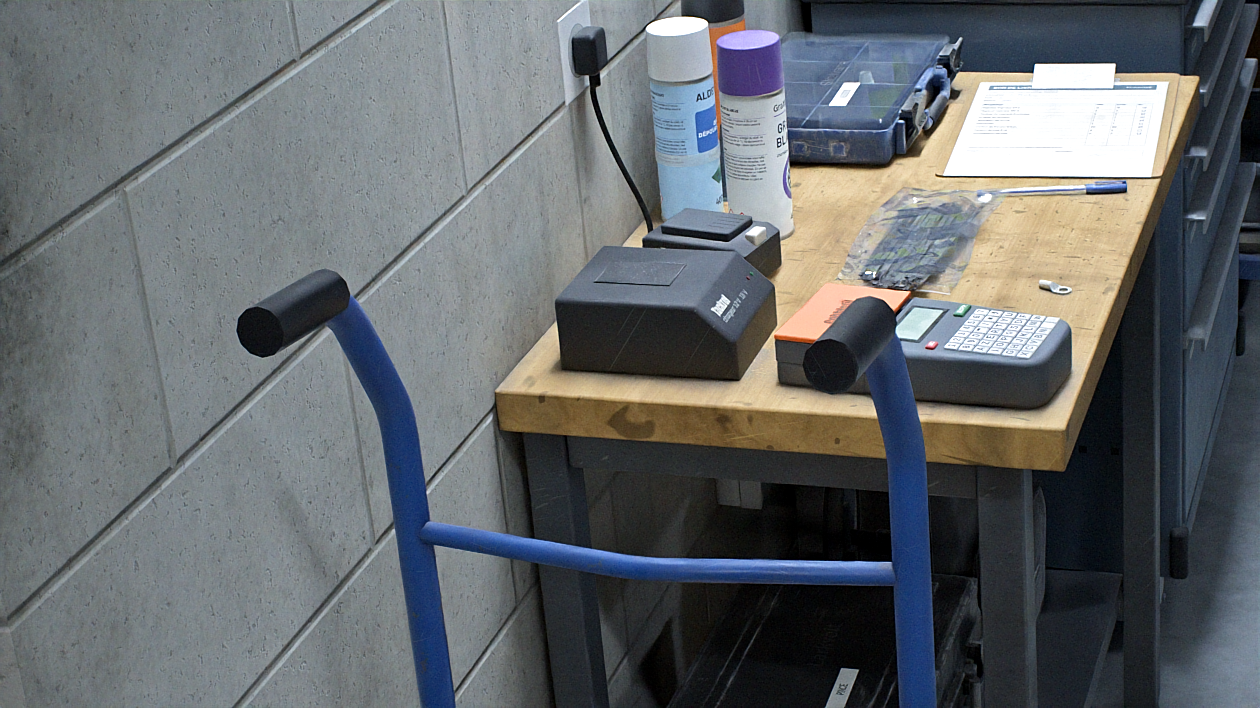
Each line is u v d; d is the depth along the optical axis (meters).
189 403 1.573
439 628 1.645
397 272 1.867
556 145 2.173
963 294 2.157
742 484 2.677
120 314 1.487
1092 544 3.019
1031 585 2.023
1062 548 3.036
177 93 1.537
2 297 1.366
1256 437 3.608
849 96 2.529
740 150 2.278
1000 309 2.009
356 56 1.778
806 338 1.984
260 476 1.672
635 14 2.355
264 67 1.645
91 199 1.448
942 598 2.444
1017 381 1.918
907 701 1.532
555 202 2.179
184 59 1.543
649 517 2.482
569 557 1.558
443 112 1.933
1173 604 3.189
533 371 2.087
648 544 2.483
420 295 1.910
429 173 1.913
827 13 2.838
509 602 2.126
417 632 1.642
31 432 1.402
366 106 1.799
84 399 1.453
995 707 2.060
